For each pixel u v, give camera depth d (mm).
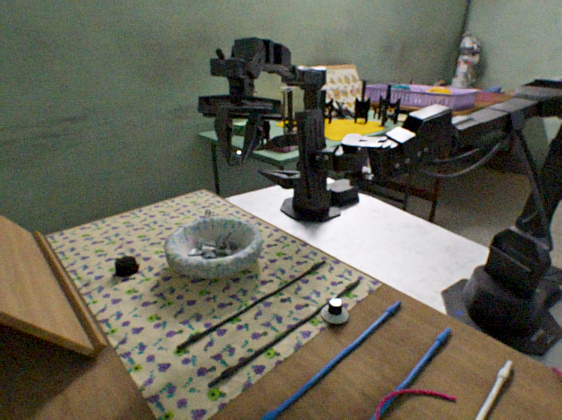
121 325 540
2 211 1342
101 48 1394
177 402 423
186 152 1803
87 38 1352
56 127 1374
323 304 577
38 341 511
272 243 766
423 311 571
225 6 1696
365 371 465
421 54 3099
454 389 441
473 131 465
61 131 1390
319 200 543
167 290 617
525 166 474
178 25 1573
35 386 444
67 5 1278
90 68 1390
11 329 533
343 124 1992
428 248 927
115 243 765
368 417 407
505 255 643
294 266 686
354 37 2415
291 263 695
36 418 406
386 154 450
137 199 1702
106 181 1573
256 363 475
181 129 1743
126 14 1417
